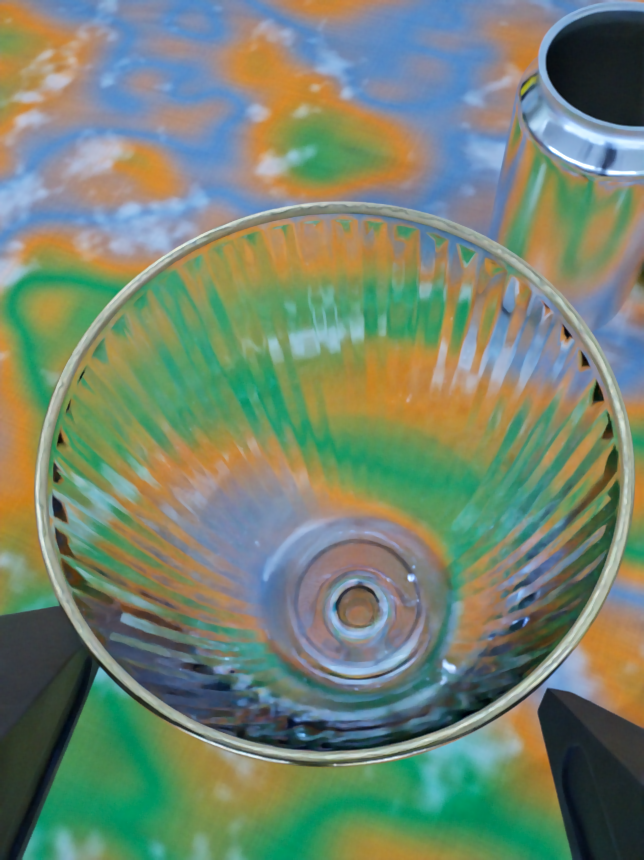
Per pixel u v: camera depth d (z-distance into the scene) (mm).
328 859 251
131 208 374
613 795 88
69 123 402
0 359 344
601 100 277
